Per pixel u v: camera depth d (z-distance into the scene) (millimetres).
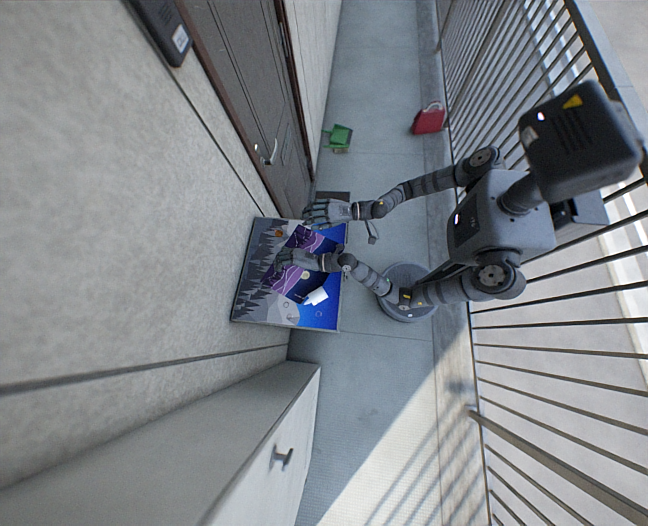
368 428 1404
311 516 1278
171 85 445
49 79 271
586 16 857
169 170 457
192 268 548
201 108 534
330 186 2055
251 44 785
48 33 267
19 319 262
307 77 1534
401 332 1586
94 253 334
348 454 1366
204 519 249
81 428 336
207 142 566
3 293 248
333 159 2162
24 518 226
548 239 485
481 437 1266
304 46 1395
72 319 314
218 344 692
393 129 2246
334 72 2605
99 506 249
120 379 390
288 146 1306
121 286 378
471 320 1468
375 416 1424
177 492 281
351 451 1370
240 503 319
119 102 352
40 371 284
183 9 444
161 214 446
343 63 2651
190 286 546
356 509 1276
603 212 475
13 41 241
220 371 716
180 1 435
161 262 455
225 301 712
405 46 2688
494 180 544
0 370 251
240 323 829
